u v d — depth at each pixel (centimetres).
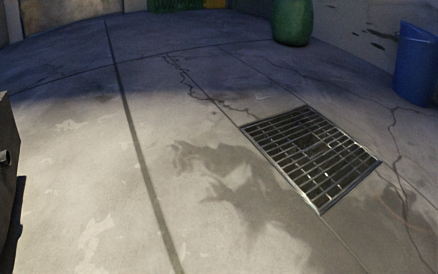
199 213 40.9
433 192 42.1
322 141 59.1
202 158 52.6
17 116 67.5
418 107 80.2
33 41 179.6
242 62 104.8
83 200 41.6
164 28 166.4
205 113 68.1
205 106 71.3
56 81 91.1
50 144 55.2
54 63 113.3
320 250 34.7
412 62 77.4
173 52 116.1
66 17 218.8
